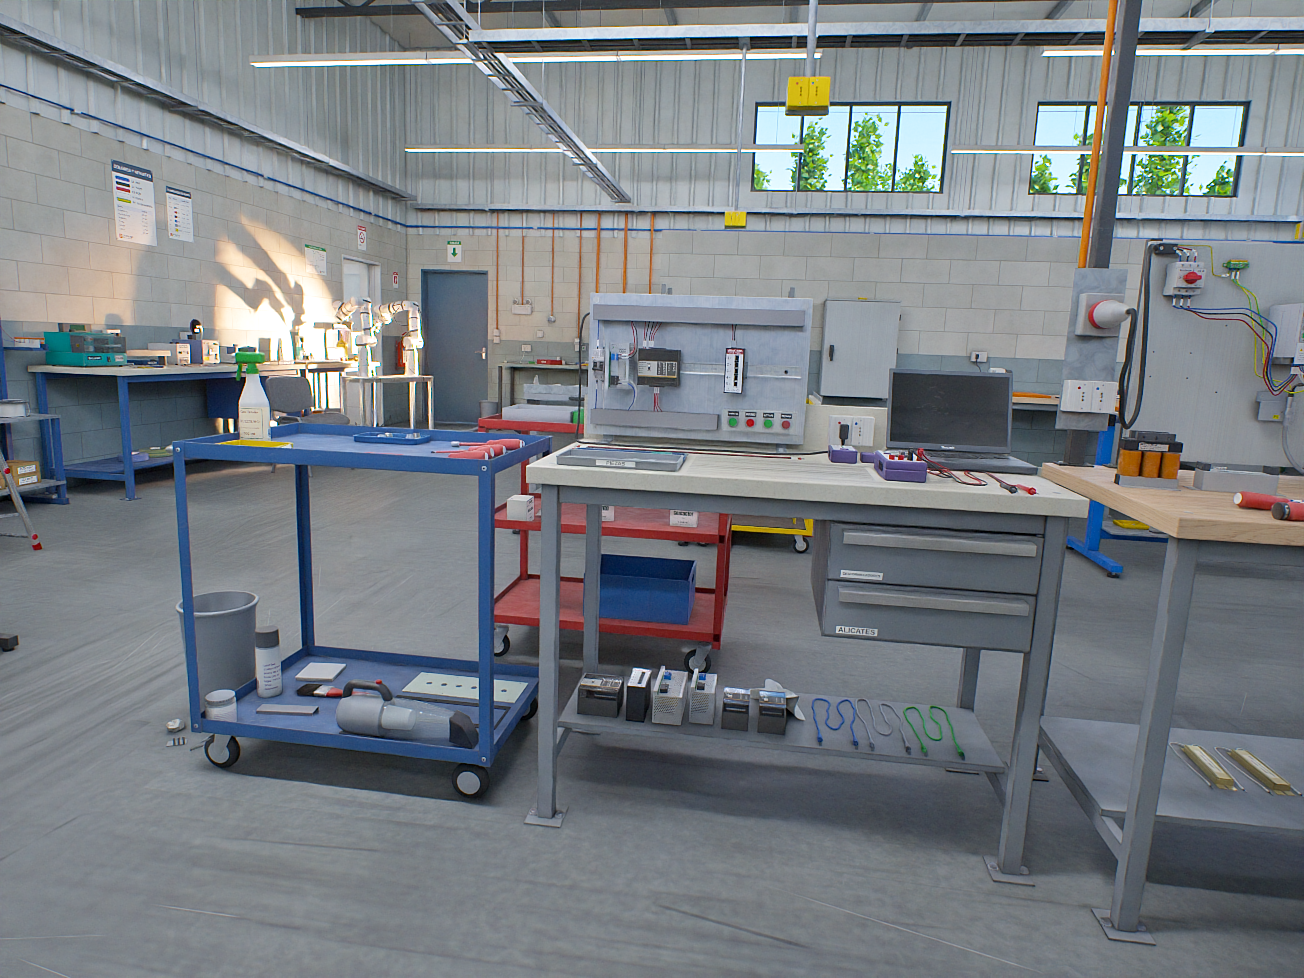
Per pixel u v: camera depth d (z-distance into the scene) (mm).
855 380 6697
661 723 2111
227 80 7220
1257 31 4092
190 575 2025
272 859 1789
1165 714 1566
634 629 2856
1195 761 1992
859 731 2106
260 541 4524
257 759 2208
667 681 2175
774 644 3228
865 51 9740
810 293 6904
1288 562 1494
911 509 1729
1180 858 1911
